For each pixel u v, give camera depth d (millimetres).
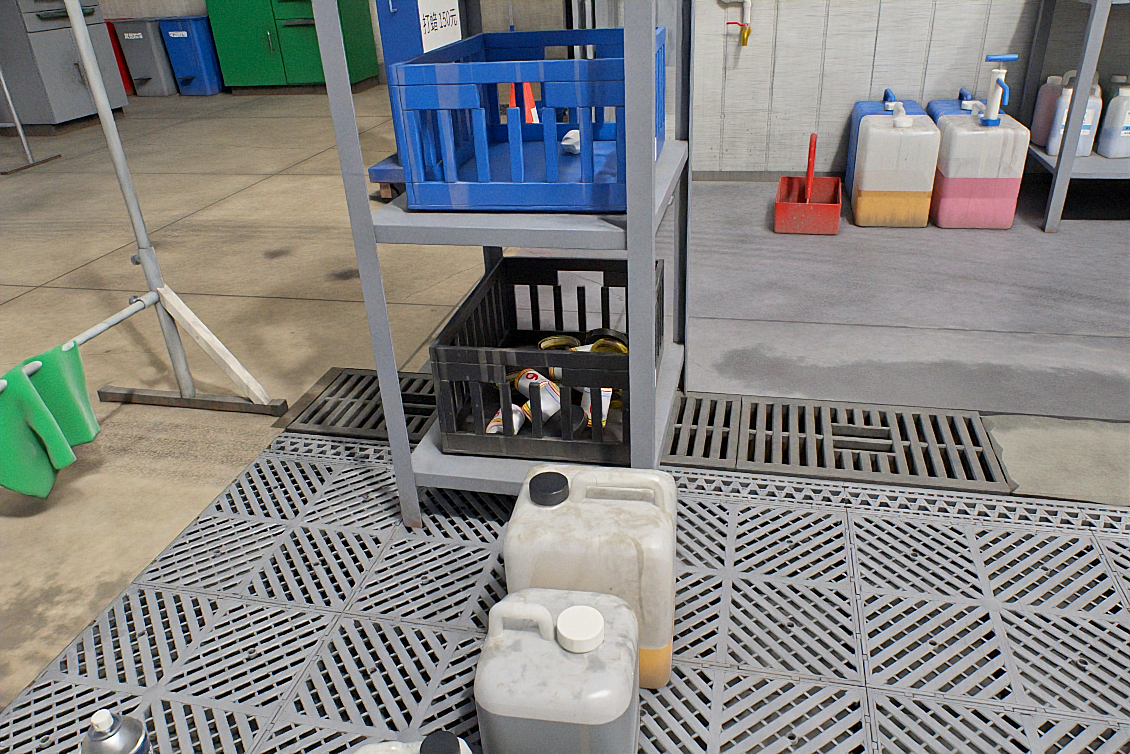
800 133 3358
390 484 1642
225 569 1434
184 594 1375
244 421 1884
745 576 1345
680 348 1834
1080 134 2779
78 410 1589
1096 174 2632
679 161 1499
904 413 1770
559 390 1381
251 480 1715
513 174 1221
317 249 2974
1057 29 2989
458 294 2514
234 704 1165
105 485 1679
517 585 1097
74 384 1596
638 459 1321
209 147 4745
